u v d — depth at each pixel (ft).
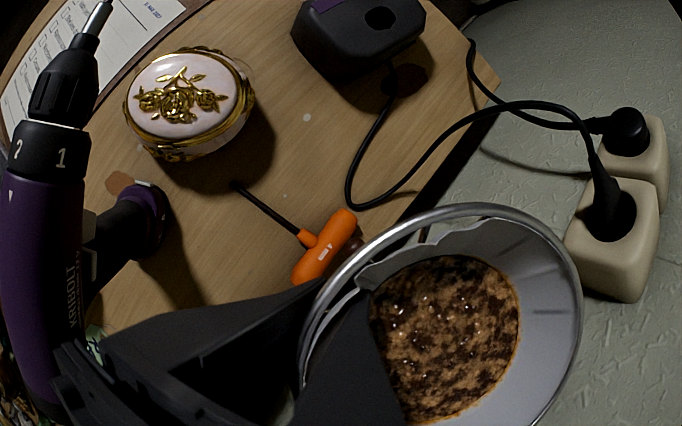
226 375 0.216
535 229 0.334
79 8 0.583
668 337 0.235
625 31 0.674
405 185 1.078
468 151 1.367
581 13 1.133
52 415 0.210
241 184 0.937
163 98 0.636
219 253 0.949
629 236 0.358
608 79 0.735
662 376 0.199
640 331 0.317
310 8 0.730
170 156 0.741
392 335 0.440
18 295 0.192
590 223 0.489
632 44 0.616
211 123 0.702
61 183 0.253
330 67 0.866
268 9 0.856
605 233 0.408
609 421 0.258
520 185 0.927
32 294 0.211
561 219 0.693
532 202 0.833
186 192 0.893
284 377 0.331
